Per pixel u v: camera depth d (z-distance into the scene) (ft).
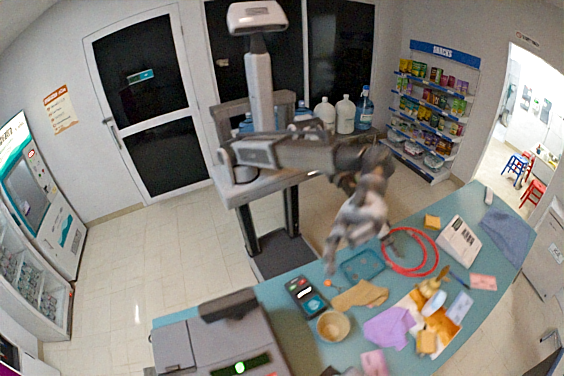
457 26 5.253
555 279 3.188
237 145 2.628
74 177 6.174
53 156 5.267
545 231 3.730
